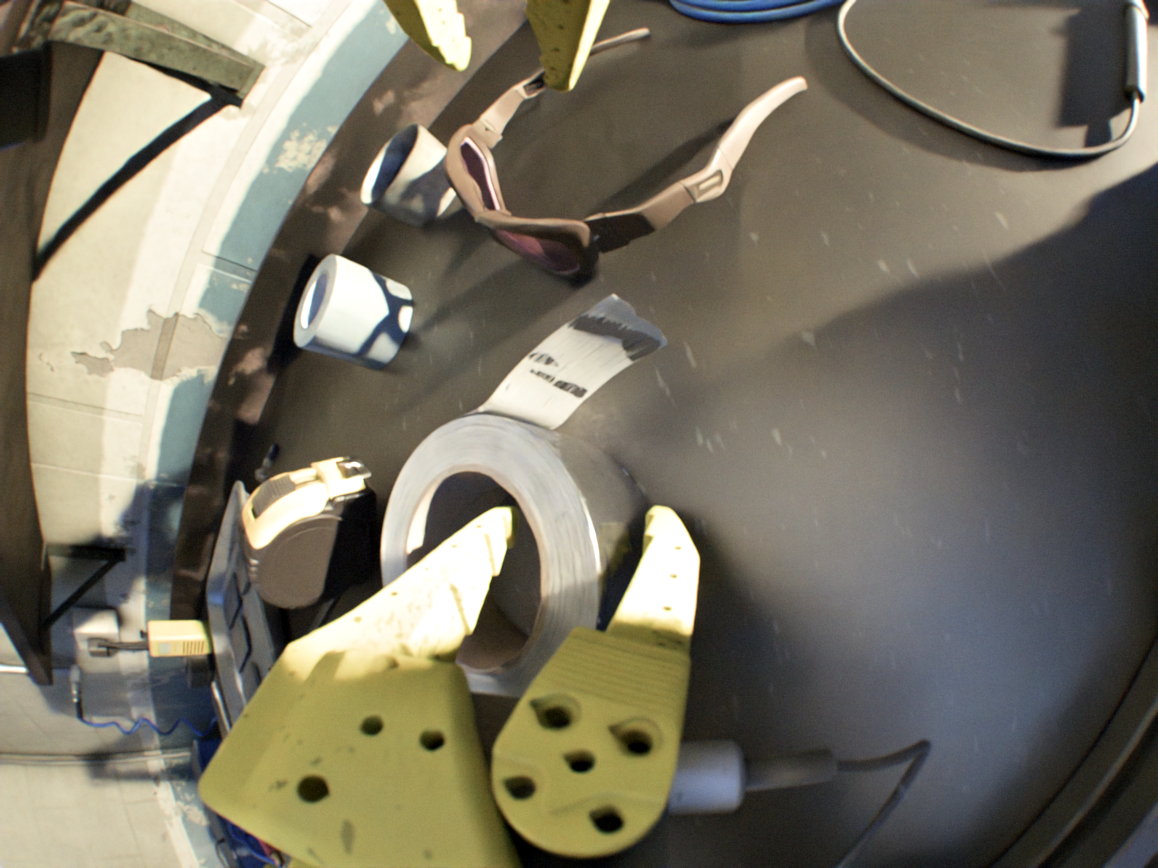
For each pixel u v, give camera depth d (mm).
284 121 226
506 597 160
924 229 97
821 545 104
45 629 221
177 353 295
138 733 705
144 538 389
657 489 134
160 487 367
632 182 159
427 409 206
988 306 85
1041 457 73
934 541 88
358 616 73
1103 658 50
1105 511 59
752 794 98
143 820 609
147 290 239
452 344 203
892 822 73
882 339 102
